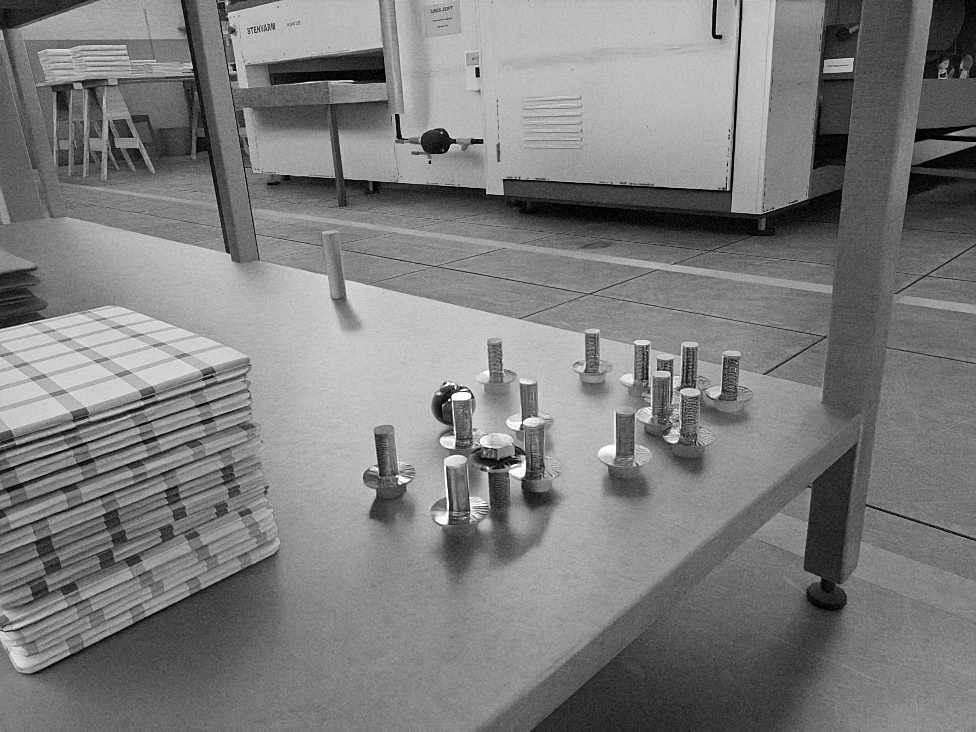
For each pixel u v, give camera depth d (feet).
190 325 3.496
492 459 1.749
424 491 1.920
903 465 3.346
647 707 2.145
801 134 7.865
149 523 1.451
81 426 1.341
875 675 2.208
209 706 1.277
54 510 1.322
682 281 6.550
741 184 7.661
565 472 1.971
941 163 12.944
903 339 4.861
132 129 19.854
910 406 3.913
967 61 8.004
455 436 2.069
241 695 1.297
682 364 2.343
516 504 1.835
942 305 5.479
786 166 7.778
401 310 3.527
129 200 14.807
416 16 11.240
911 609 2.464
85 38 25.198
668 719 2.101
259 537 1.650
